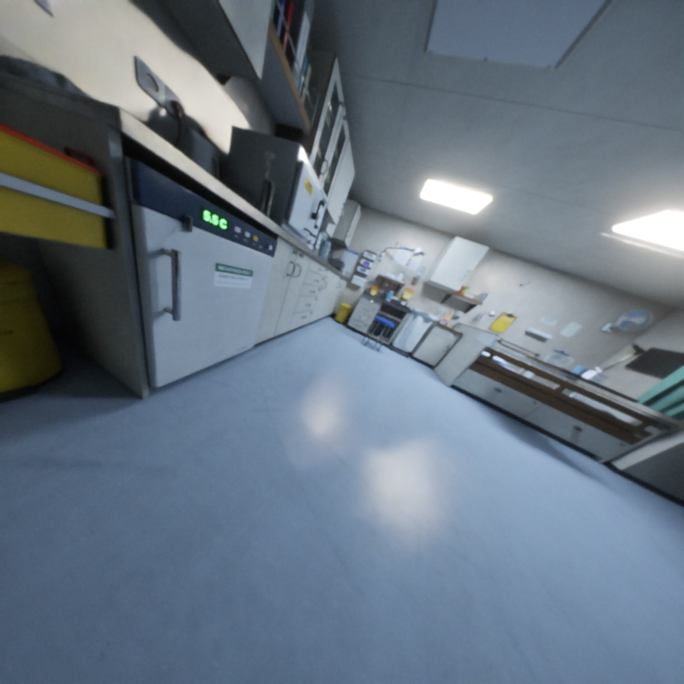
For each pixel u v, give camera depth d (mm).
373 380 1515
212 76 729
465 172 1418
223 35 567
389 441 919
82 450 450
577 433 1865
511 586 551
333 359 1581
